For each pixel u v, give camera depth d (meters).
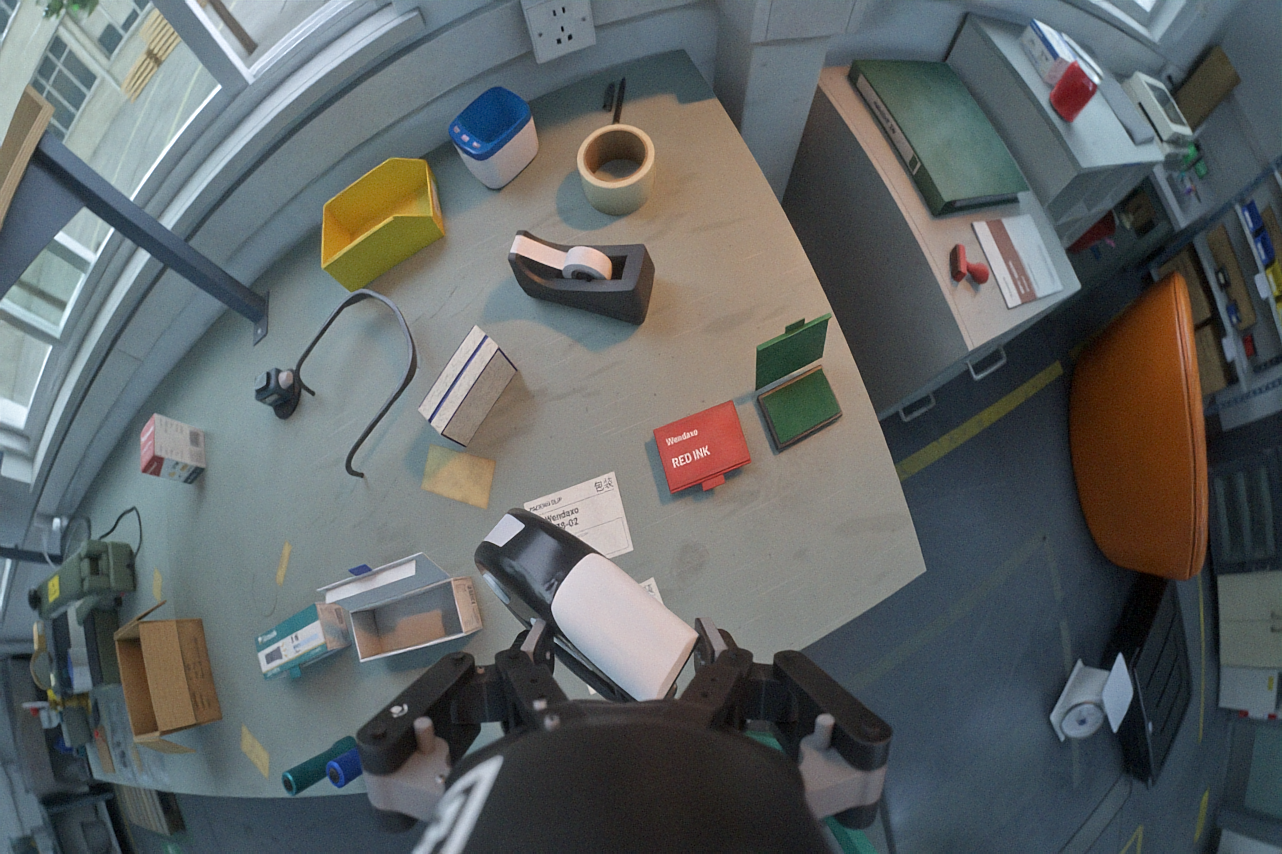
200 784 0.397
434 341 0.496
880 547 0.426
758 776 0.051
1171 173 0.501
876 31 0.605
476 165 0.483
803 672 0.122
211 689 0.421
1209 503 0.948
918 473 1.212
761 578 0.430
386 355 0.498
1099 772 0.908
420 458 0.472
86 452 0.479
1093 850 0.816
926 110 0.578
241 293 0.471
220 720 0.421
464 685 0.121
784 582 0.428
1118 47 0.502
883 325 0.752
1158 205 0.577
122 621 0.458
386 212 0.537
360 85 0.400
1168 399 0.634
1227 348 0.734
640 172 0.465
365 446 0.479
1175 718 0.715
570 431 0.467
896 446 1.231
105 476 0.526
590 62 0.558
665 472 0.438
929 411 1.242
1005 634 1.094
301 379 0.463
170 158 0.322
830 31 0.459
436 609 0.439
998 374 1.248
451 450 0.470
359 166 0.527
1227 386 0.873
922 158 0.557
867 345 0.832
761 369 0.426
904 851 0.989
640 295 0.436
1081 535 1.116
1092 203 0.703
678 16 0.524
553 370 0.480
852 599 0.419
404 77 0.427
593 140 0.478
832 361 0.464
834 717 0.096
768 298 0.481
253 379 0.513
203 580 0.463
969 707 1.064
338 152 0.464
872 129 0.616
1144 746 0.753
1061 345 1.249
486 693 0.127
